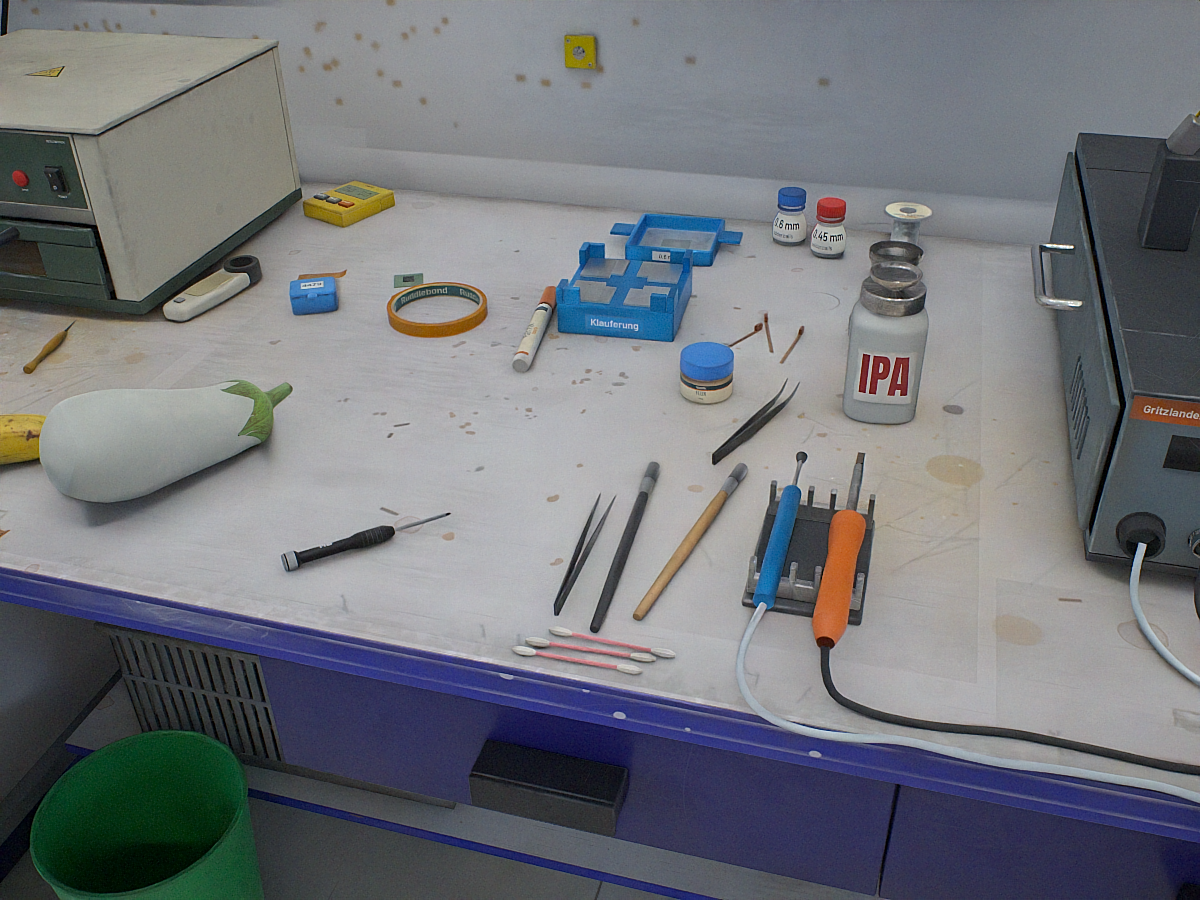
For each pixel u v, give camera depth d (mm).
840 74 1071
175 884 1112
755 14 1063
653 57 1112
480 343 955
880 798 666
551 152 1196
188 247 1041
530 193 1228
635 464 799
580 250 1010
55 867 1188
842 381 890
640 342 951
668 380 897
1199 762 565
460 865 1418
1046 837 646
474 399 879
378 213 1207
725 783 697
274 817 1485
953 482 770
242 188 1111
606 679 624
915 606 668
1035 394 867
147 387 905
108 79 1024
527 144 1198
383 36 1178
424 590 690
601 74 1136
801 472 787
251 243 1147
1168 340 662
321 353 947
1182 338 663
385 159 1255
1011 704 601
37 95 986
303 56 1216
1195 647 634
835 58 1064
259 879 1270
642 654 633
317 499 772
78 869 1241
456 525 744
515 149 1205
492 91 1177
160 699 1331
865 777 600
